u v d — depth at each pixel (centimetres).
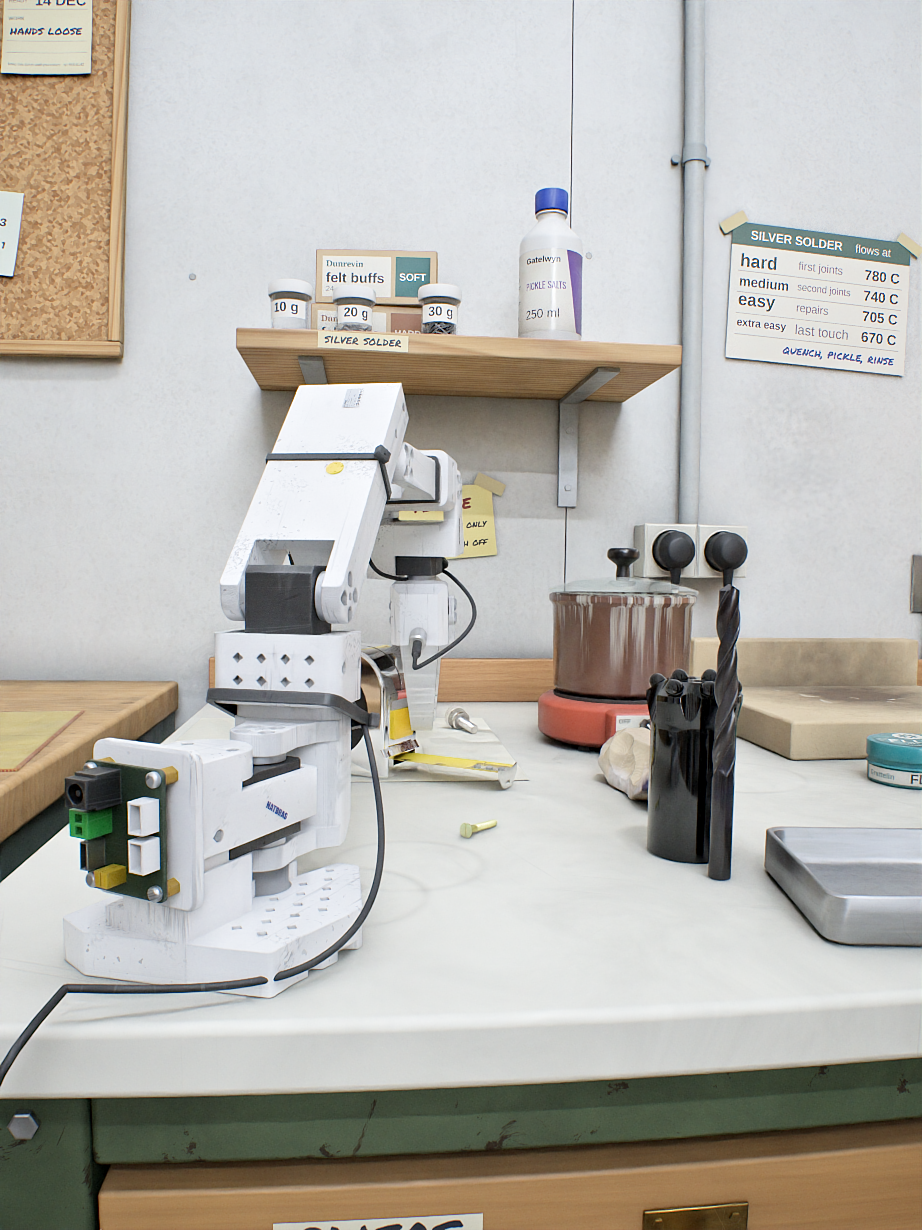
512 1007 28.7
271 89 91.6
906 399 100.7
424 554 58.9
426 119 93.5
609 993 29.7
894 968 31.5
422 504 55.5
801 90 97.5
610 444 97.4
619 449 97.6
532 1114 30.7
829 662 88.2
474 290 95.0
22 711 71.2
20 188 88.4
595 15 94.7
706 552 94.7
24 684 87.9
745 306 97.8
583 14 94.6
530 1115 30.6
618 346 78.2
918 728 68.1
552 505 97.1
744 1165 31.0
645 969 31.6
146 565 93.0
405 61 92.9
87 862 28.3
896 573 101.7
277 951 29.1
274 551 39.3
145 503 92.7
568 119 95.0
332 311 85.9
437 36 93.1
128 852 27.6
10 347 88.7
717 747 40.9
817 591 100.8
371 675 59.3
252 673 36.1
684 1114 31.2
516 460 96.5
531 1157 31.2
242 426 93.3
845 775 62.4
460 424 95.6
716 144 96.8
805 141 97.9
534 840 46.8
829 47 97.6
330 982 30.2
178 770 28.5
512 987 30.1
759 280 97.8
